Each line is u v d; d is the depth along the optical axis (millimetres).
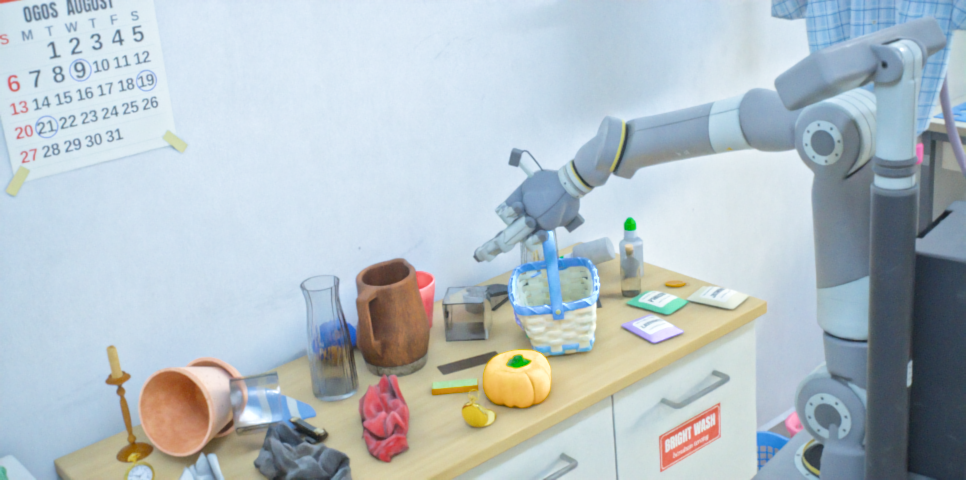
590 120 2574
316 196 2165
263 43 2029
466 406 1881
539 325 2062
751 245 3047
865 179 1544
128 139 1910
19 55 1772
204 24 1952
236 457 1884
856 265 1578
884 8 2638
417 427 1918
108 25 1848
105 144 1887
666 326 2142
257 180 2080
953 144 3138
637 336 2150
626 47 2596
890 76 1310
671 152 1749
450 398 1999
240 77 2015
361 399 1929
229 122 2020
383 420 1858
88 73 1844
